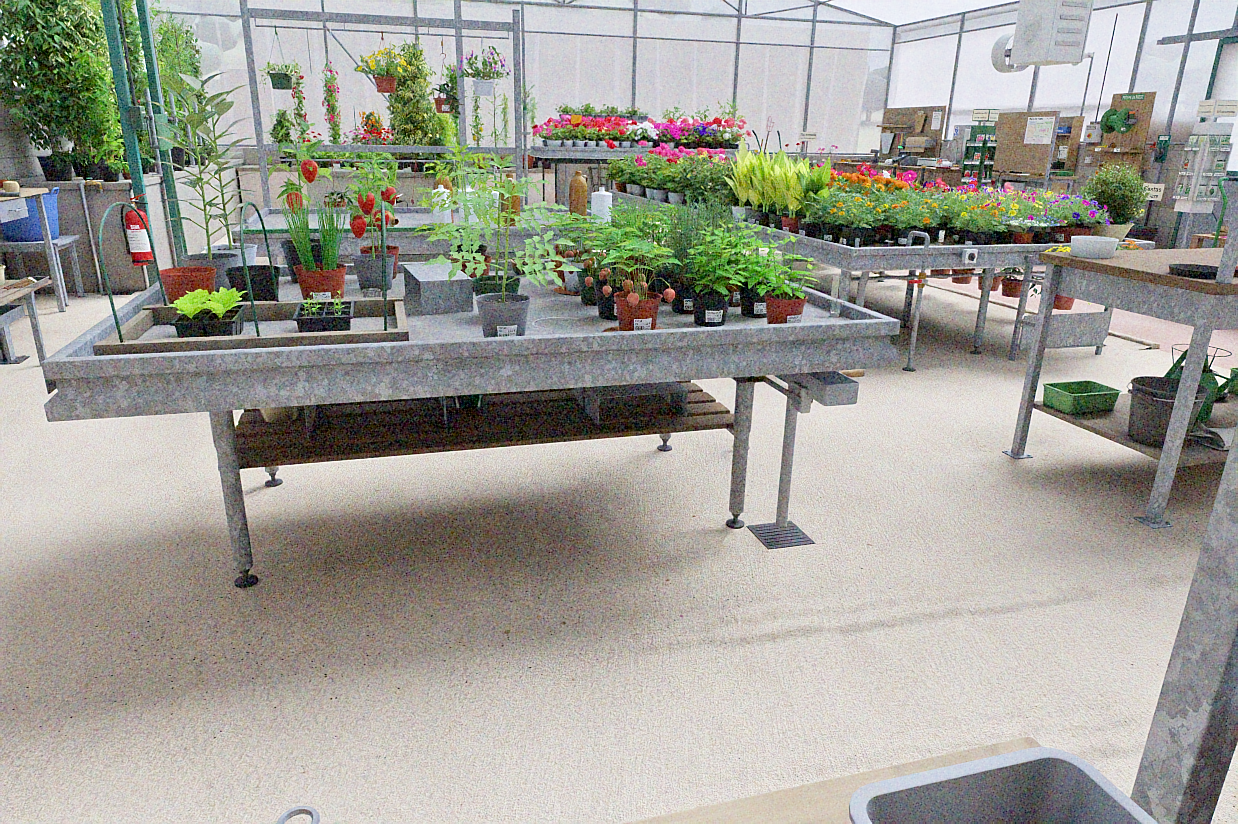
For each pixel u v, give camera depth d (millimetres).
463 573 2288
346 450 2274
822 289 6767
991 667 1919
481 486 2856
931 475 3022
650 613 2112
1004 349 4898
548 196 11803
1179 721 458
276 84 4689
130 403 1607
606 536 2515
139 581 2217
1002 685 1856
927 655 1960
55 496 2718
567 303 2351
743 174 5522
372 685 1817
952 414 3707
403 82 8034
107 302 5758
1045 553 2460
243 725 1688
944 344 4995
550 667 1890
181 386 1639
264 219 4430
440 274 2242
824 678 1869
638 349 1889
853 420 3603
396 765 1588
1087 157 9749
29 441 3189
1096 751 1659
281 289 2478
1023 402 3160
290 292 2435
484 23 4917
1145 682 1875
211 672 1851
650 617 2094
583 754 1625
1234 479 417
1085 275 2883
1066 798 392
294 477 2902
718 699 1792
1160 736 470
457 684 1826
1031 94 10665
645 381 1900
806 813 414
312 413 2475
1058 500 2829
